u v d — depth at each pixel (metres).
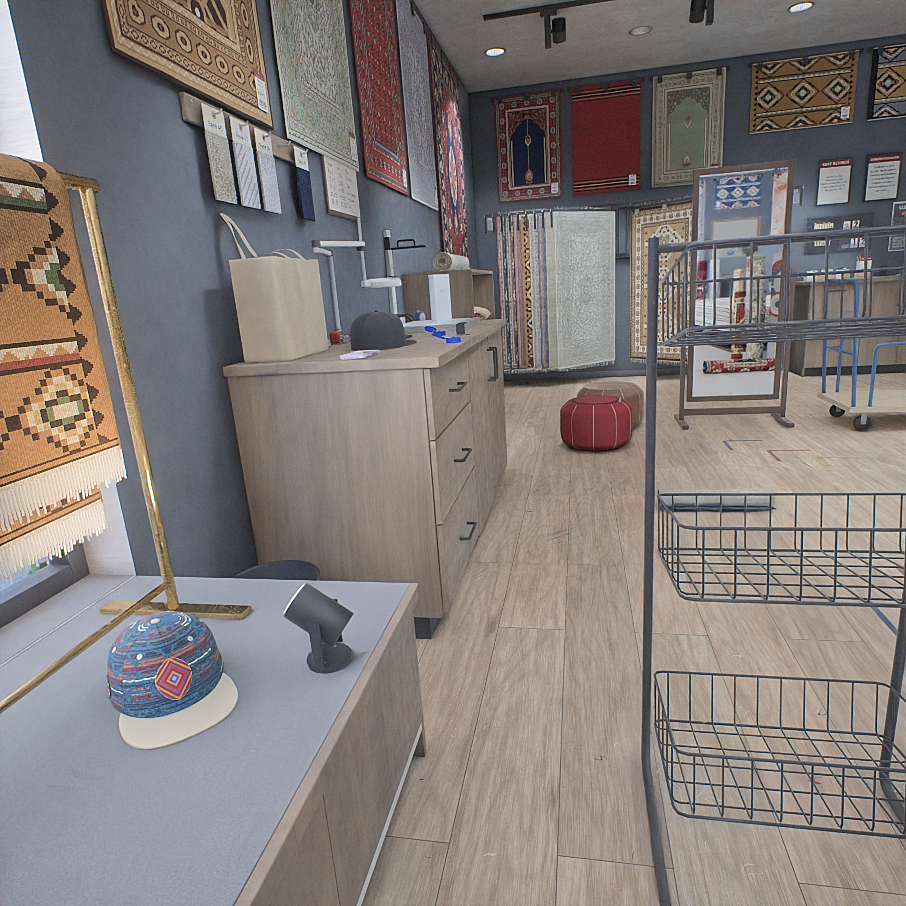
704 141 6.019
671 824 1.243
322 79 2.624
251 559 2.036
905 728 1.451
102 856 0.735
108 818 0.790
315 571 1.842
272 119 2.179
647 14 4.714
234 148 1.900
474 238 6.580
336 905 0.934
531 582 2.285
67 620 1.310
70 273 1.009
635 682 1.683
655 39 5.230
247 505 2.017
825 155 5.883
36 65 1.251
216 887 0.686
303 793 0.807
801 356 6.015
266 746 0.898
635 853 1.186
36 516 1.020
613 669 1.746
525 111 6.244
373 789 1.108
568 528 2.756
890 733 1.252
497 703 1.638
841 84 5.694
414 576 1.886
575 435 3.926
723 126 5.958
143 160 1.557
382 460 1.801
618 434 3.876
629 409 3.924
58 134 1.302
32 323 0.936
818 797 1.281
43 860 0.736
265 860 0.714
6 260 0.895
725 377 4.367
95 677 1.098
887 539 2.428
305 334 1.935
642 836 1.221
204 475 1.789
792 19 5.009
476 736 1.524
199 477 1.765
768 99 5.832
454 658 1.850
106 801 0.818
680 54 5.634
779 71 5.757
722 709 1.557
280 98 2.287
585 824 1.257
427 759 1.460
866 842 1.175
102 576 1.512
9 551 0.971
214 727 0.946
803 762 0.986
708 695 1.611
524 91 6.218
